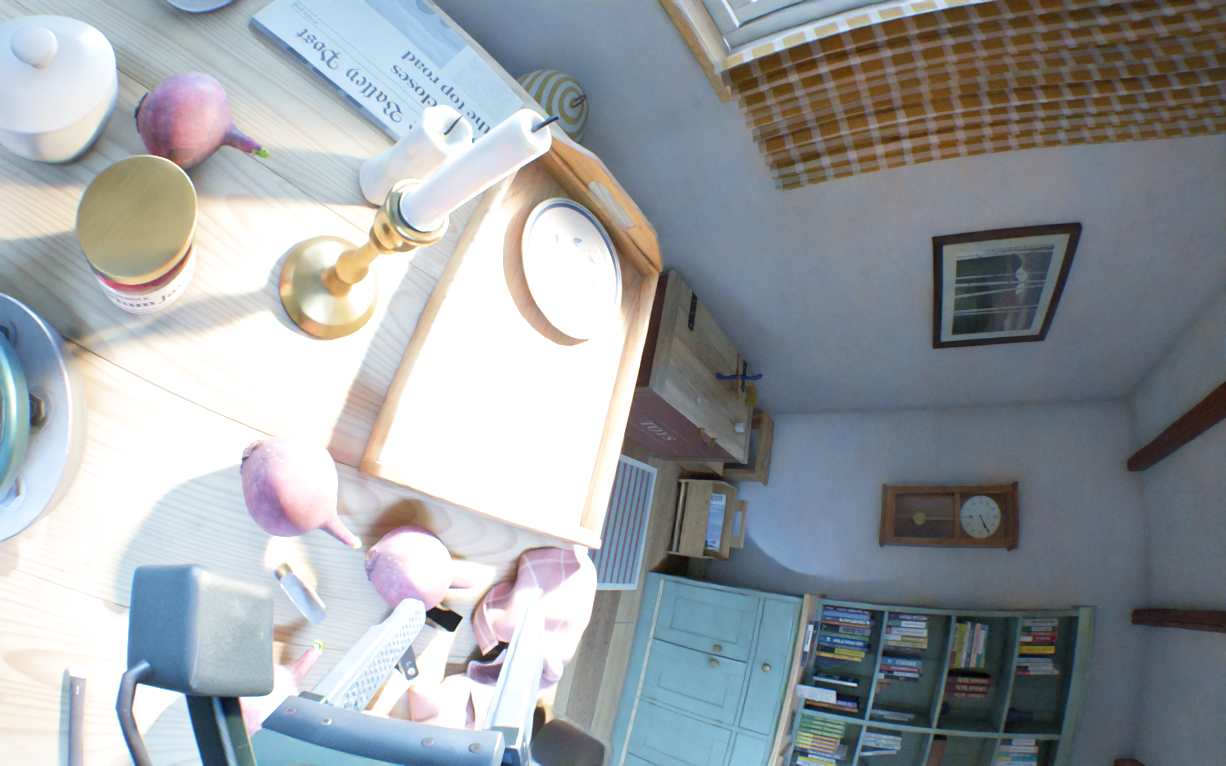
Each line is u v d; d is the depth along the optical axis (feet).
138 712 0.490
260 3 0.713
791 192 3.262
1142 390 3.340
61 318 0.468
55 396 0.402
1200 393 2.053
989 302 3.517
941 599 4.916
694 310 4.811
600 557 5.713
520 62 2.613
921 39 1.487
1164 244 1.745
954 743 3.775
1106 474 3.758
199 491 0.738
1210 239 1.378
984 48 1.325
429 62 1.206
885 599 5.459
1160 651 2.136
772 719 4.575
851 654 4.955
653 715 5.516
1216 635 1.370
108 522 0.546
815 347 5.438
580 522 1.747
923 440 6.009
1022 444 4.885
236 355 0.828
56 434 0.401
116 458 0.579
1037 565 4.123
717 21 2.499
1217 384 1.772
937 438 5.865
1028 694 3.408
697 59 2.311
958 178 2.489
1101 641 2.981
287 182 0.905
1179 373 2.435
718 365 5.268
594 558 5.613
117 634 0.508
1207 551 1.751
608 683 5.732
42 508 0.364
